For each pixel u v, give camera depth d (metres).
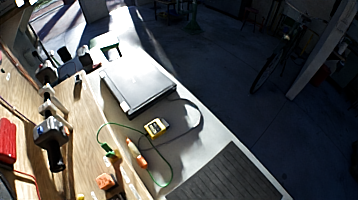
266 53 2.168
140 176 0.360
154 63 0.627
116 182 0.299
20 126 0.248
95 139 0.372
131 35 2.553
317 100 1.534
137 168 0.373
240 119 1.429
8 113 0.217
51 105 0.293
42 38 3.257
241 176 0.342
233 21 2.960
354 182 0.757
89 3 2.864
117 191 0.294
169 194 0.328
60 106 0.387
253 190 0.315
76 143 0.364
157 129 0.415
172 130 0.438
